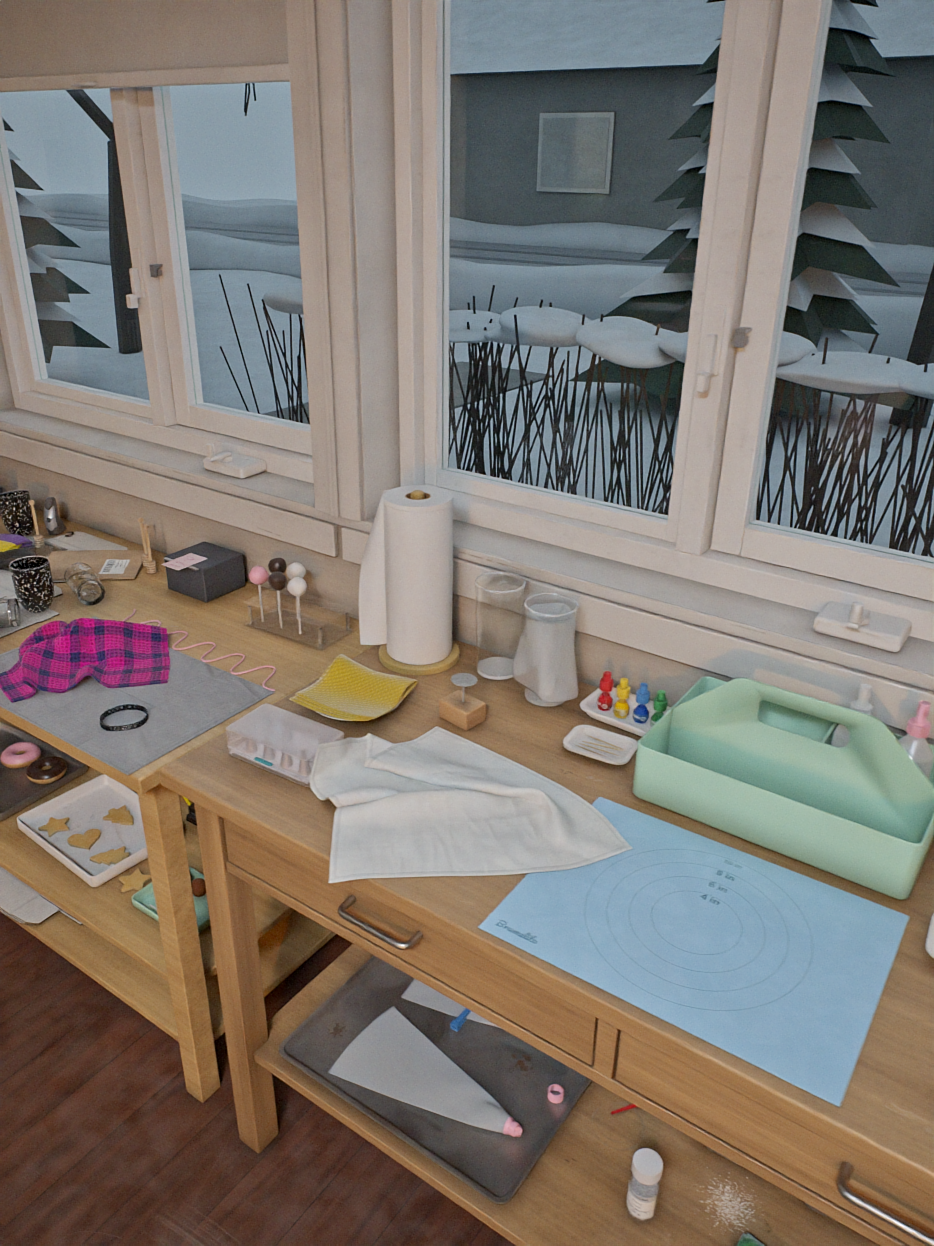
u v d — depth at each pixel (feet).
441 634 5.285
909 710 4.272
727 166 4.277
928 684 4.208
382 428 5.765
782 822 3.899
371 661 5.426
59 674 5.453
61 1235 5.117
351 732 4.761
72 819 6.925
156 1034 6.285
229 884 4.692
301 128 5.070
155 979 6.246
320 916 4.308
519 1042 5.312
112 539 7.424
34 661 5.437
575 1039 3.603
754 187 4.320
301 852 4.008
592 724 4.855
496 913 3.633
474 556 5.444
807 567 4.816
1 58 6.557
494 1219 4.434
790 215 4.297
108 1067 6.055
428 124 5.169
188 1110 5.791
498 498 5.778
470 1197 4.526
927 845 3.821
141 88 6.284
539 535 5.578
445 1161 4.681
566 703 5.037
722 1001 3.268
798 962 3.430
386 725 4.823
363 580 5.467
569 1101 4.980
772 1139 3.201
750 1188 4.582
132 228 6.660
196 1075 5.736
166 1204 5.274
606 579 5.096
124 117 6.328
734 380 4.697
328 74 4.854
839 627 4.471
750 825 3.994
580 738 4.726
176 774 4.424
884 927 3.591
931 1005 3.270
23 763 7.446
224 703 5.238
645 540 5.228
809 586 4.742
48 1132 5.651
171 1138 5.626
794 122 4.150
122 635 5.697
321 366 5.576
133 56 5.853
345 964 5.813
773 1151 3.218
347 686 5.031
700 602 4.848
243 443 6.856
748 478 4.831
